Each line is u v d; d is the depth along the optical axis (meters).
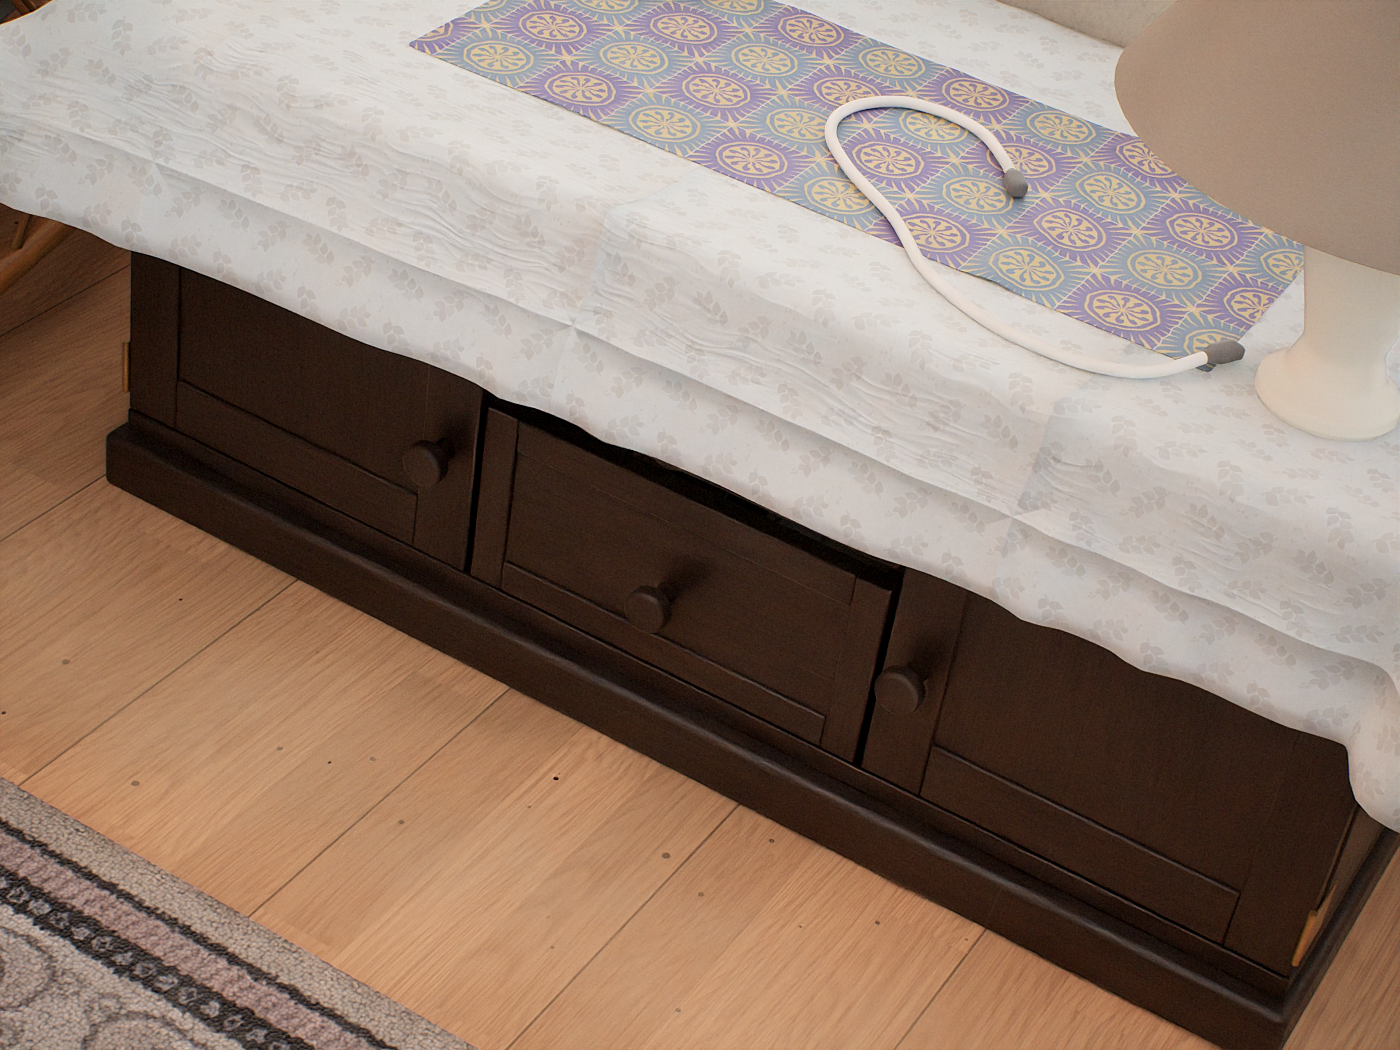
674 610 1.747
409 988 1.596
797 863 1.736
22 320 2.136
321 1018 1.558
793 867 1.732
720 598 1.720
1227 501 1.443
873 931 1.694
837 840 1.739
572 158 1.652
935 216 1.657
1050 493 1.506
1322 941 1.676
